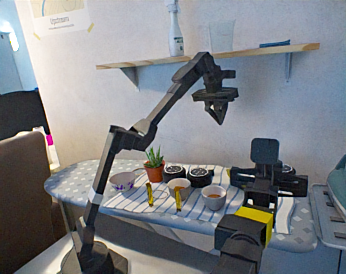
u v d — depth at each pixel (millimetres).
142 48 1034
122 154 1277
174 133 1111
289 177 472
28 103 2559
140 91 1107
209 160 1086
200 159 1102
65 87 1278
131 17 1007
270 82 882
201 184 801
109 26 1060
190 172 834
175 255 729
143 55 1043
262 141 442
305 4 768
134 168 1062
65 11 1121
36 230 1193
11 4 4137
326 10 753
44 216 1255
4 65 3533
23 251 1113
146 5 966
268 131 943
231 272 272
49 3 1141
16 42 4160
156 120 639
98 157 1354
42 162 1191
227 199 772
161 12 952
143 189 883
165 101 653
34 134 1142
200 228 667
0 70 3486
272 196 438
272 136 943
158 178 910
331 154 882
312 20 774
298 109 876
